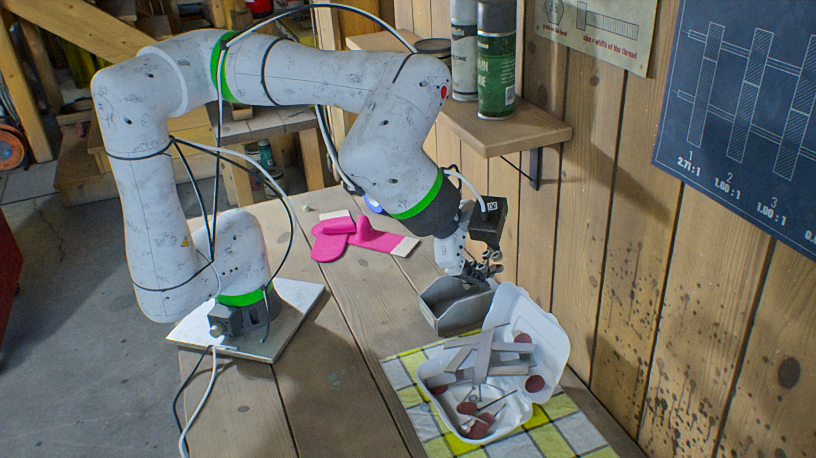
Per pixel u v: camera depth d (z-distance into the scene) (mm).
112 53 4488
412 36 1649
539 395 1159
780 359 781
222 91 1106
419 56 947
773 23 675
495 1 1039
